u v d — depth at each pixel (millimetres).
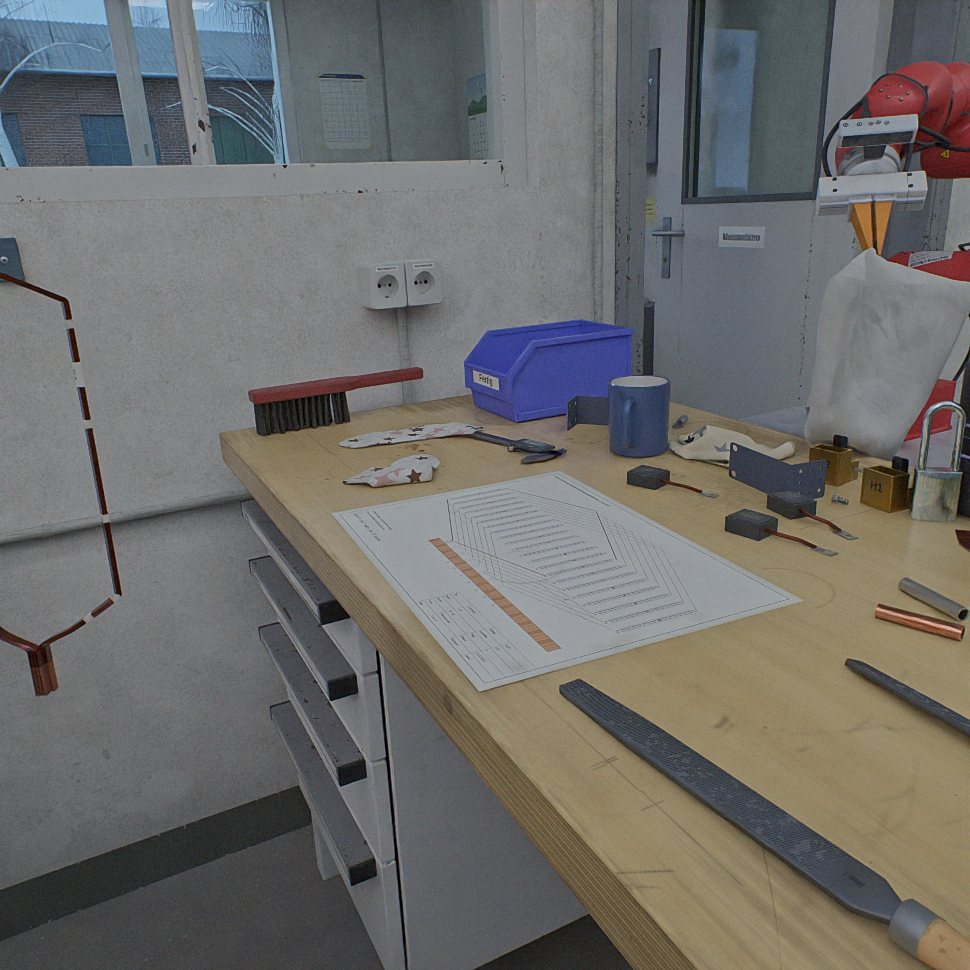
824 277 2314
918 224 2090
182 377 1378
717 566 782
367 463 1148
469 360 1405
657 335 3032
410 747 1003
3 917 1483
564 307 1672
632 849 450
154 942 1468
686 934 399
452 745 1031
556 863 496
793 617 684
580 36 1538
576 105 1570
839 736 535
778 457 1067
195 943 1461
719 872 433
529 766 519
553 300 1656
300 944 1446
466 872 1097
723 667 617
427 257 1514
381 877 1056
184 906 1538
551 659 636
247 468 1175
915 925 376
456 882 1093
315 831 1560
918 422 1356
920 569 759
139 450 1378
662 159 2842
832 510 904
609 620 691
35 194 1259
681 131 2734
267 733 1621
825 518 884
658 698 582
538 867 1155
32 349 1271
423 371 1569
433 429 1282
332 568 848
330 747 1047
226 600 1512
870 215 1092
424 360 1564
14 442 1293
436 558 828
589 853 456
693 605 710
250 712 1593
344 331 1480
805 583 741
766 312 2530
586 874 464
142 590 1440
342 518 945
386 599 747
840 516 887
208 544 1470
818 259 2322
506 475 1070
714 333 2755
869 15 2065
